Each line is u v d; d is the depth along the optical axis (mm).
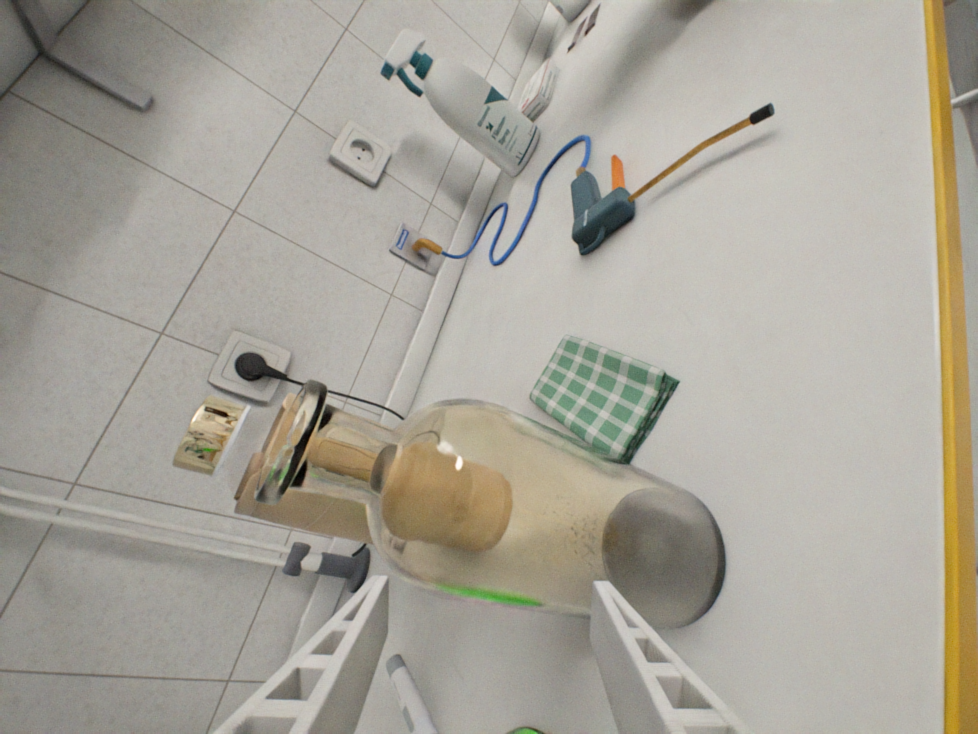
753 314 229
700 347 250
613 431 268
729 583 184
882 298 180
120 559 462
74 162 466
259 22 590
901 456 153
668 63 426
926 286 168
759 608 171
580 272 401
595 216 370
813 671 149
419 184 716
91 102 479
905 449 153
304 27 626
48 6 436
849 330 186
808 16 286
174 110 525
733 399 219
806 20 286
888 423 161
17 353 429
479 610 318
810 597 159
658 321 288
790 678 153
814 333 198
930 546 137
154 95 514
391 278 673
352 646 68
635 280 327
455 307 681
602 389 297
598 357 310
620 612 82
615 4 647
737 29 350
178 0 536
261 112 583
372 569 521
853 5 257
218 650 505
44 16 424
